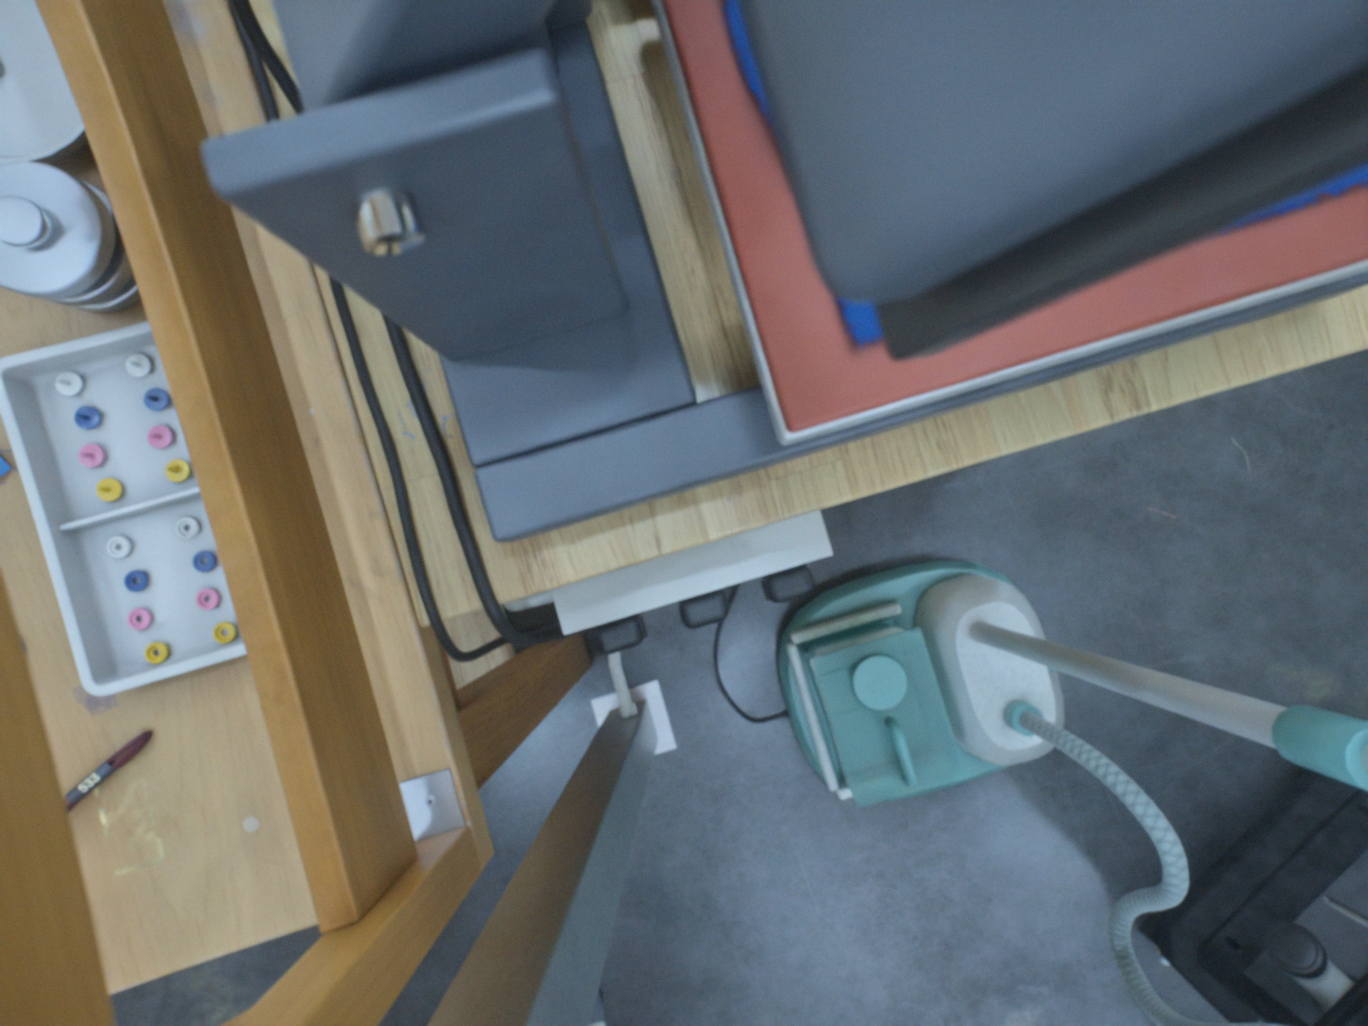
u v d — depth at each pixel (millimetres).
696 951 1362
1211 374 520
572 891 617
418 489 519
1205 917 1237
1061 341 370
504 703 827
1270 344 521
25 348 581
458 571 517
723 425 475
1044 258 203
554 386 475
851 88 189
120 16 483
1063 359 384
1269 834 1249
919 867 1365
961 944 1362
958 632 1175
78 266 527
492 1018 467
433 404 520
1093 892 1364
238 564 443
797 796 1368
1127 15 148
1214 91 146
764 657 1373
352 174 259
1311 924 1179
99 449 572
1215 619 1375
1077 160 162
